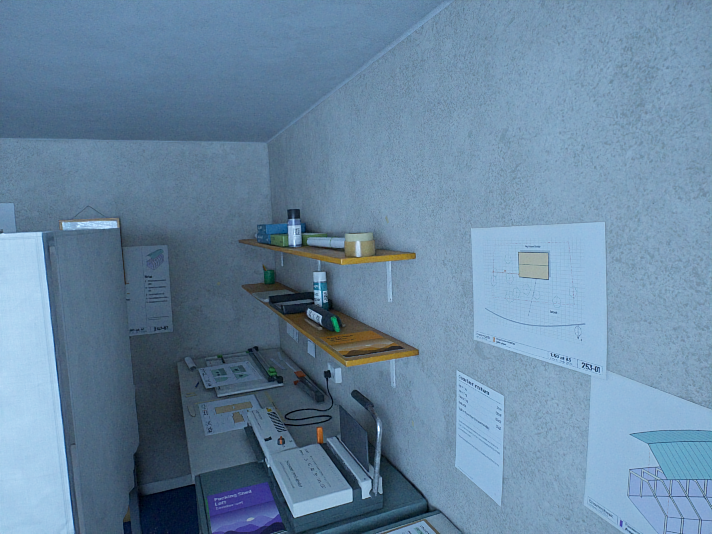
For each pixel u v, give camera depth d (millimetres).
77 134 2879
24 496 956
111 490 1340
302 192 2752
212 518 1559
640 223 832
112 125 2667
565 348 1006
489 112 1179
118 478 1546
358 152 1953
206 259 3388
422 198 1510
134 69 1731
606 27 863
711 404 746
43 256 935
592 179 916
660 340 815
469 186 1278
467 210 1295
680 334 782
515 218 1123
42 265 935
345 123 2059
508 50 1100
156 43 1492
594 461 962
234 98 2197
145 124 2678
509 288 1159
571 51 938
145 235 3228
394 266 1731
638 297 846
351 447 1717
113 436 1518
